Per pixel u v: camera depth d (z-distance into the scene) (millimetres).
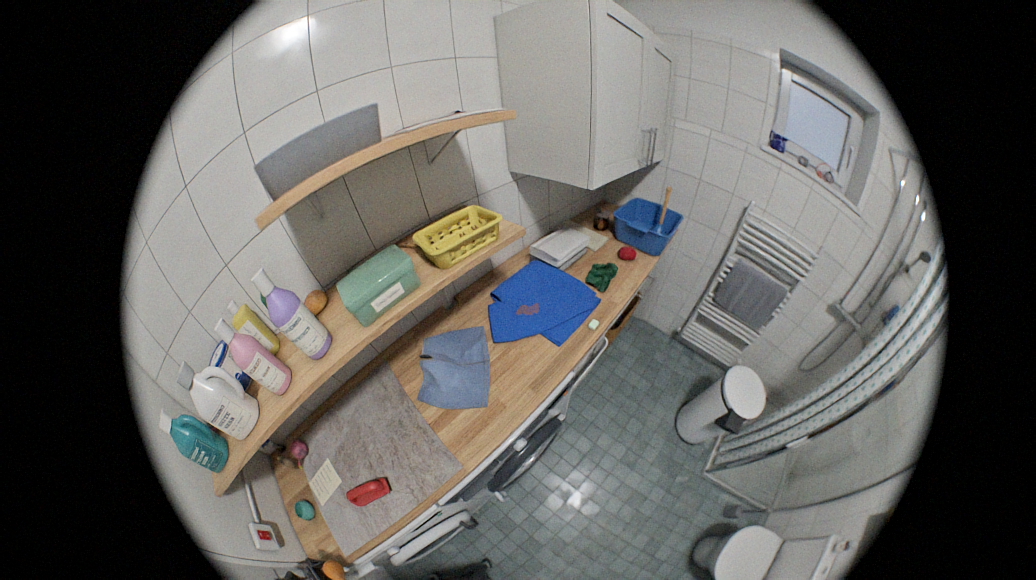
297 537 236
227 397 170
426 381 689
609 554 802
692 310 1490
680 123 832
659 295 1646
